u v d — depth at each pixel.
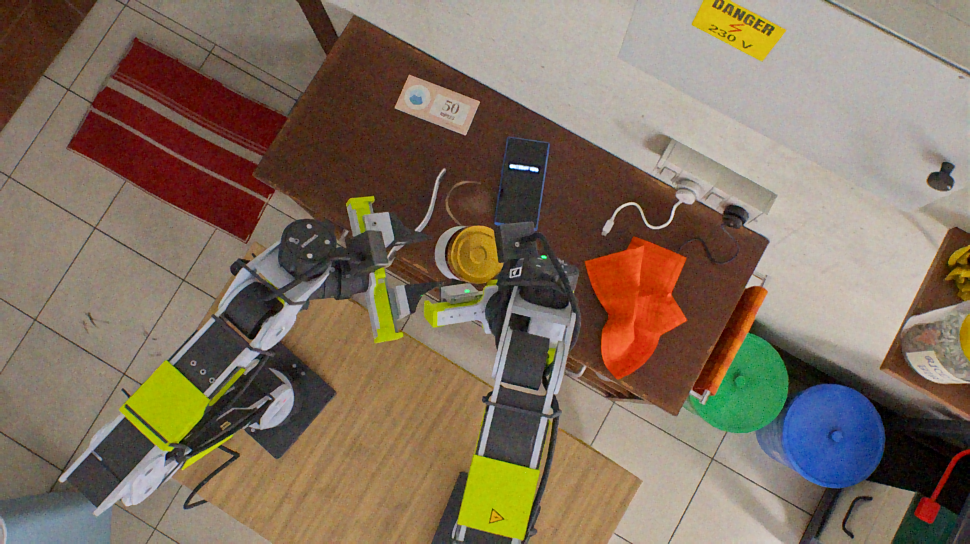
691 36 0.718
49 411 2.149
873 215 1.057
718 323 1.327
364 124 1.386
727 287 1.336
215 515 2.103
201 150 2.248
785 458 1.874
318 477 1.288
